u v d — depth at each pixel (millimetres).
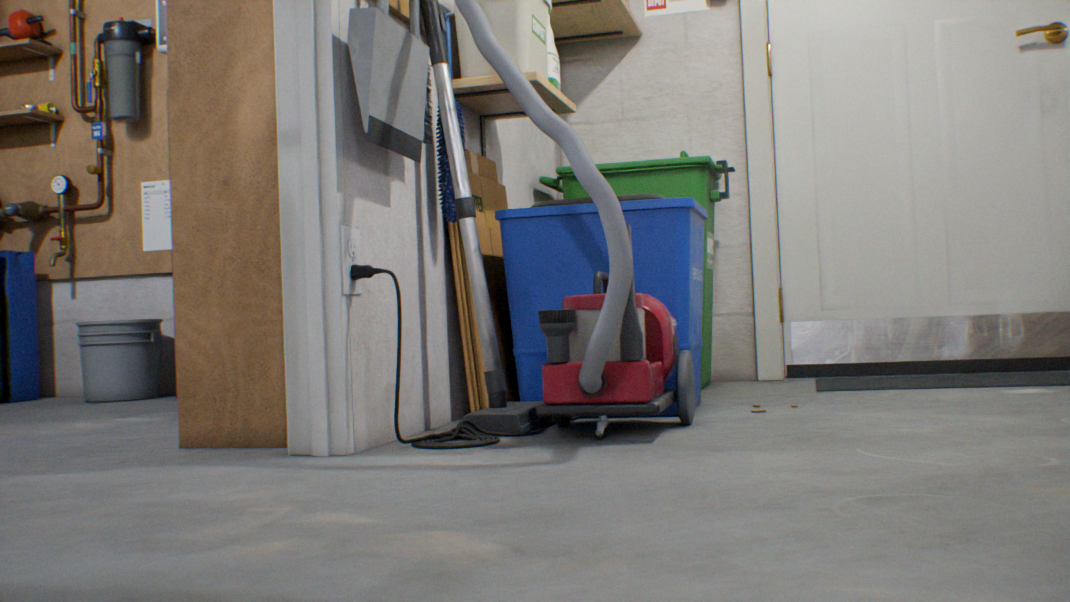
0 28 3745
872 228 2988
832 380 2869
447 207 2094
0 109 3739
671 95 3141
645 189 2779
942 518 997
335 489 1334
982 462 1331
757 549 903
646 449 1607
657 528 1010
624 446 1655
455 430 1830
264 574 884
